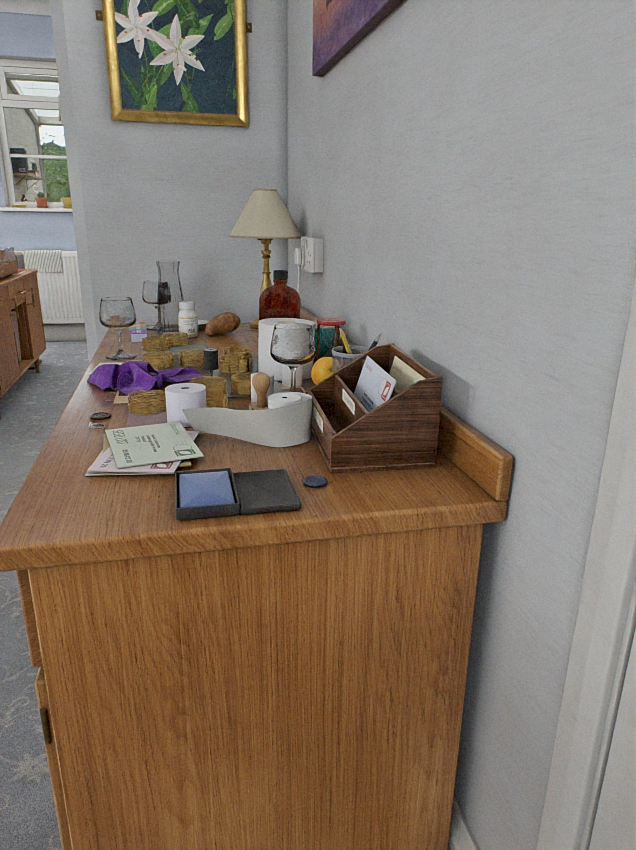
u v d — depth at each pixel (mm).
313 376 1222
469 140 816
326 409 1052
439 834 946
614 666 589
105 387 1200
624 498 548
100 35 1849
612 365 571
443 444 907
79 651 709
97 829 796
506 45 715
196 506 702
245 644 757
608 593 577
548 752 716
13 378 3501
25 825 1143
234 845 859
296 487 795
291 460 882
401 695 840
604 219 570
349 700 822
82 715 737
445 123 883
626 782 590
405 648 815
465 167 832
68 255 5196
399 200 1079
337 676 805
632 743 578
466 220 838
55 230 5202
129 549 672
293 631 767
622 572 559
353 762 859
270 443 929
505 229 741
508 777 815
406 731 863
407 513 738
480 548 792
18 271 4009
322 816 879
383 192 1157
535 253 682
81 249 2042
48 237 5207
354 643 794
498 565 807
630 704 578
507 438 765
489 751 864
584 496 623
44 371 4412
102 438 957
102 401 1145
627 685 580
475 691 897
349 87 1330
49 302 5285
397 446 844
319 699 810
